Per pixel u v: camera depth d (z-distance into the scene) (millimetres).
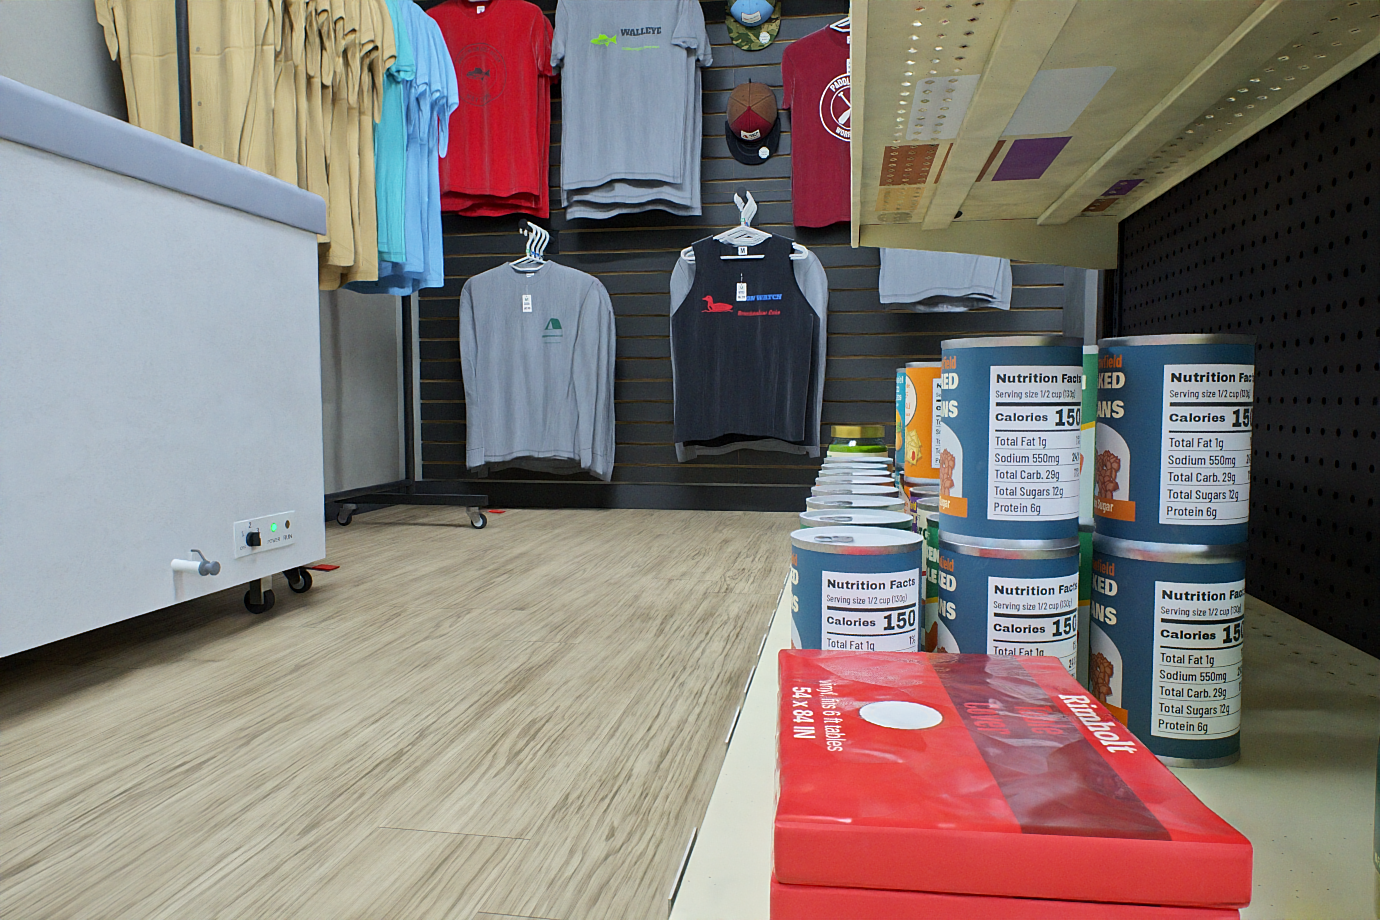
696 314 2991
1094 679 525
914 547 520
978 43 694
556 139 3318
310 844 854
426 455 3480
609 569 2197
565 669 1395
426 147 2561
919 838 280
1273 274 870
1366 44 703
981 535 504
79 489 1239
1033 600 496
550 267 3068
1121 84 788
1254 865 388
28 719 1188
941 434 534
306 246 1742
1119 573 503
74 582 1233
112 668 1408
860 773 318
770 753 507
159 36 1965
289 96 1981
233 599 1880
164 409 1389
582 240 3325
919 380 866
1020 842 277
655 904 752
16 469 1147
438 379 3454
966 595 510
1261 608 854
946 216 1298
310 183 2065
